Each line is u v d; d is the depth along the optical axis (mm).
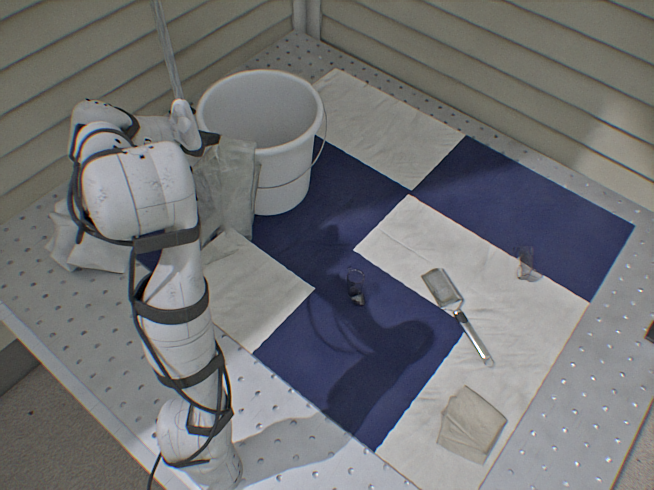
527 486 1060
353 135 1623
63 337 1213
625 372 1207
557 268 1366
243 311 1267
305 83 1324
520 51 1614
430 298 1303
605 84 1508
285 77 1346
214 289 1299
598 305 1307
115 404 1129
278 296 1293
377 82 1775
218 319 1252
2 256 1334
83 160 573
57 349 1196
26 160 1481
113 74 1554
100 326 1232
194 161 1542
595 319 1285
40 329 1223
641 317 1291
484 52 1691
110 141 667
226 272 1328
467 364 1207
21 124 1410
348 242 1392
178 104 932
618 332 1278
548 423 1135
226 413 768
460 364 1207
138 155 544
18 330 1222
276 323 1251
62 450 1804
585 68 1507
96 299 1273
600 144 1629
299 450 1088
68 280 1300
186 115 932
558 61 1546
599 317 1289
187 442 780
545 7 1472
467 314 1281
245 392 1154
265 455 1080
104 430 1849
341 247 1382
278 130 1478
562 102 1632
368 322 1261
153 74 1675
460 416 1118
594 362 1219
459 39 1720
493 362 1194
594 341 1250
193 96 1707
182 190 554
